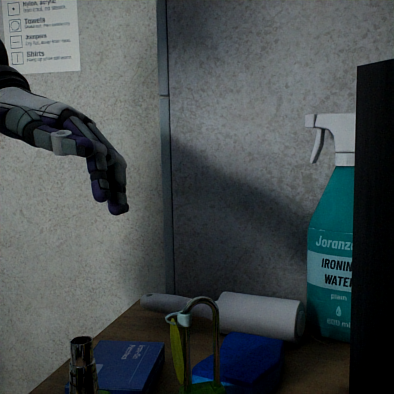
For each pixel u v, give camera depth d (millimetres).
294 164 661
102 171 404
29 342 1351
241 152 678
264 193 678
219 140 684
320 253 587
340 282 576
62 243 1275
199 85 680
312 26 629
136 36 1138
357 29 615
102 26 1157
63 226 1267
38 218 1284
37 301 1323
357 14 612
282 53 644
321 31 627
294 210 670
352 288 246
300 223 670
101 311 1273
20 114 424
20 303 1340
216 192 697
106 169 410
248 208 687
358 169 235
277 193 673
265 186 676
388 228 217
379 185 221
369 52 615
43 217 1279
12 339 1365
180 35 677
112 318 1267
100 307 1272
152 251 1208
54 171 1250
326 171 651
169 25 679
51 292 1307
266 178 674
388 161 214
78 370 266
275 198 675
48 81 1217
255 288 702
